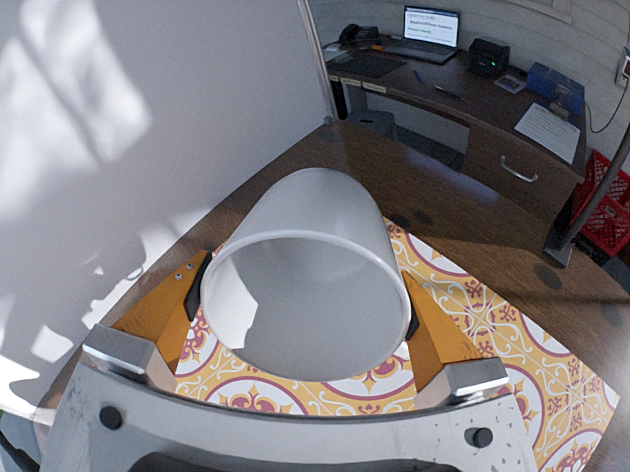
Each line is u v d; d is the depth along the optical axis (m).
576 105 0.559
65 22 0.157
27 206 0.254
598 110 0.583
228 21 0.365
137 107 0.351
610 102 0.492
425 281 0.382
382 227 0.115
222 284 0.116
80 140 0.298
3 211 0.209
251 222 0.094
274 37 0.448
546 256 0.339
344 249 0.179
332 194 0.112
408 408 0.282
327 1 1.355
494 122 0.632
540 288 0.314
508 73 0.808
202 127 0.468
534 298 0.310
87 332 0.458
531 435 0.190
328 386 0.326
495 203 0.426
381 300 0.132
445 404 0.062
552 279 0.313
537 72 0.641
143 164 0.417
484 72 0.815
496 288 0.342
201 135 0.476
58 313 0.375
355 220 0.096
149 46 0.301
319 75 0.576
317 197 0.106
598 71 0.460
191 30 0.333
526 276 0.334
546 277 0.320
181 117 0.424
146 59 0.312
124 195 0.416
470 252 0.389
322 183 0.124
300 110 0.611
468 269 0.374
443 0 0.856
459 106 0.706
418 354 0.087
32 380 0.317
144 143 0.398
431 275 0.385
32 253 0.289
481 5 0.730
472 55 0.811
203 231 0.557
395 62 0.979
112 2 0.198
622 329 0.197
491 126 0.630
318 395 0.321
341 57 1.080
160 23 0.286
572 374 0.213
